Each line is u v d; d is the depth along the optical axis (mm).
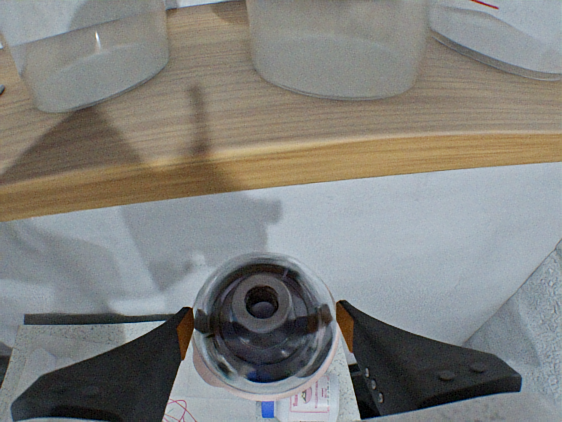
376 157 115
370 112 119
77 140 111
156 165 104
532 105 131
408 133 111
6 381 442
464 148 117
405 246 533
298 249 495
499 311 898
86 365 83
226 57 153
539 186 480
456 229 524
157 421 85
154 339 108
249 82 134
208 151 104
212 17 204
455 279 666
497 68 158
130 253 447
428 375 76
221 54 156
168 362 106
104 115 122
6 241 390
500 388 69
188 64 150
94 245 424
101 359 88
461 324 916
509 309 844
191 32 184
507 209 510
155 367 93
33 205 105
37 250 414
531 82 150
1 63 188
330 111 119
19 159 106
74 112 126
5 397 425
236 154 106
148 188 110
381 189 428
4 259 417
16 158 106
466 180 439
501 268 680
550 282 687
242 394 154
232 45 165
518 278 757
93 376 77
